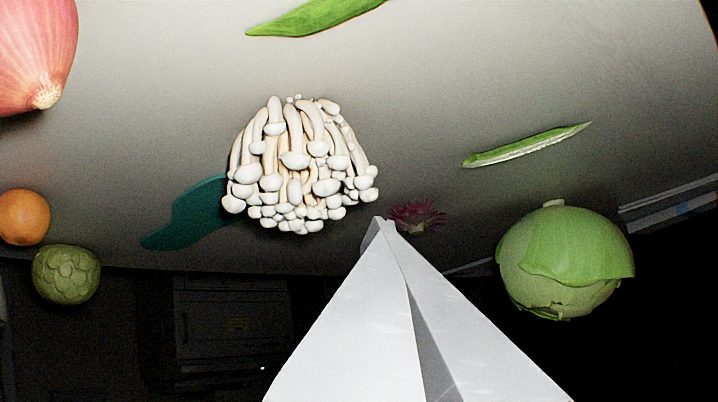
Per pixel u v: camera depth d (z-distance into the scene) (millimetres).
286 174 332
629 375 5721
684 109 410
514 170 520
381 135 396
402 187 526
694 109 412
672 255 5177
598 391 5720
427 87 331
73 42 166
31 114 283
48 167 360
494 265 1101
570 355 5634
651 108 402
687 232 5054
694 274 4909
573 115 401
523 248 601
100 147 345
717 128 469
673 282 5118
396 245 88
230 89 301
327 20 232
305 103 315
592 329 6173
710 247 4784
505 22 268
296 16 233
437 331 66
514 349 66
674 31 282
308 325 2859
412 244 810
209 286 2113
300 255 781
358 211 590
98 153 353
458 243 856
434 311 71
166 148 365
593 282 540
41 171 364
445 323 68
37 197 386
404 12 252
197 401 2544
